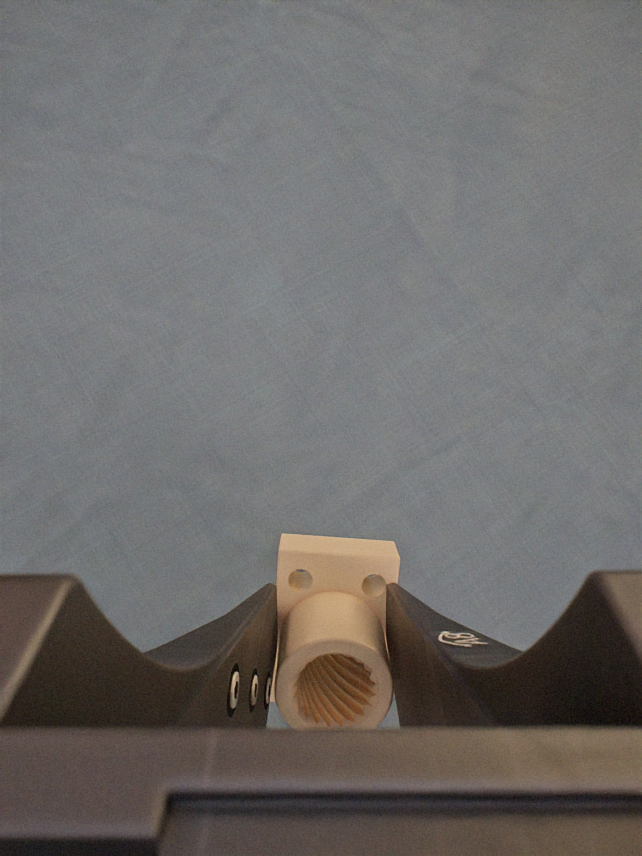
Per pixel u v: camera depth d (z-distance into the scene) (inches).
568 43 11.92
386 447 9.63
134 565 8.79
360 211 10.54
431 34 11.58
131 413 9.28
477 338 10.25
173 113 10.54
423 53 11.45
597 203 11.15
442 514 9.50
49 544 8.72
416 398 9.88
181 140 10.44
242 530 9.08
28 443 9.01
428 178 10.85
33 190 9.92
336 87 11.06
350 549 5.77
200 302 9.82
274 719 8.55
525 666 2.08
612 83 11.82
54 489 8.90
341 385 9.78
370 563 5.67
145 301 9.71
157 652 3.36
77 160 10.13
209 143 10.49
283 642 5.33
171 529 8.97
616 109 11.69
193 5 11.09
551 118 11.46
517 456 9.86
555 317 10.51
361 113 10.99
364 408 9.74
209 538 9.00
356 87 11.11
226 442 9.35
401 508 9.44
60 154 10.12
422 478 9.59
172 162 10.33
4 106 10.20
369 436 9.64
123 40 10.76
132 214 10.03
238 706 3.77
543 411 10.09
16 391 9.16
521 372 10.20
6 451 8.94
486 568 9.38
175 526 8.98
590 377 10.33
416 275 10.38
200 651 3.38
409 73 11.31
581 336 10.49
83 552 8.75
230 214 10.23
